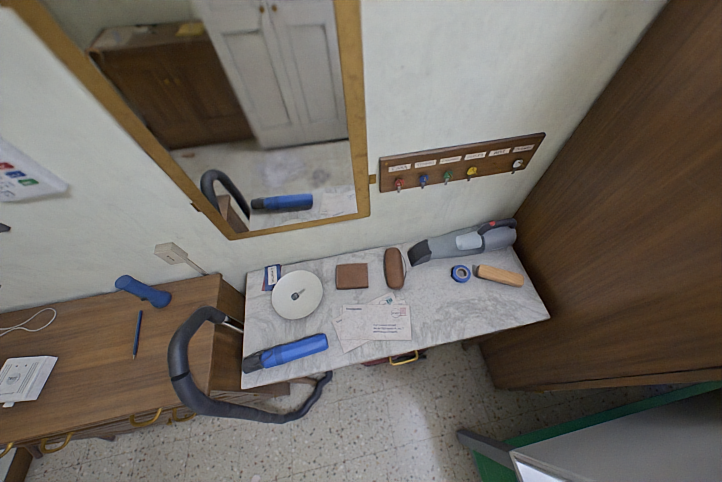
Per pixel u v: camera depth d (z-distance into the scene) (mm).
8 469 1227
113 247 731
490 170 766
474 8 434
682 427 596
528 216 941
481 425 1369
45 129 453
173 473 1280
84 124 459
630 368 668
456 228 1045
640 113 548
